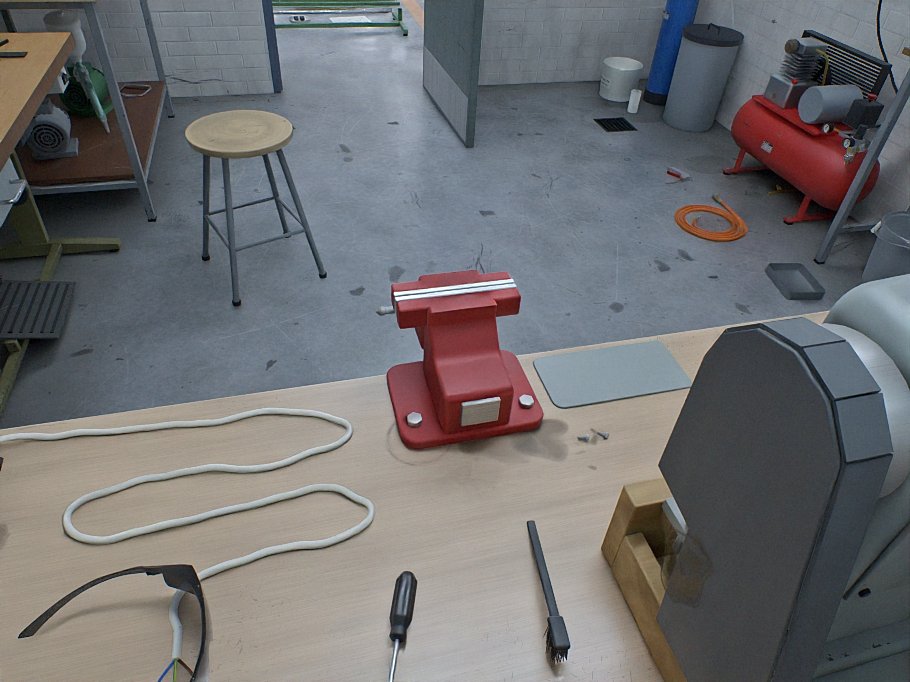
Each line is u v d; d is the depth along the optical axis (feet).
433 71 12.138
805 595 1.015
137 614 1.811
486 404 2.246
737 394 1.097
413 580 1.880
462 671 1.740
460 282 2.426
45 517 2.029
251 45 11.798
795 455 0.981
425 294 2.356
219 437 2.312
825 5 9.796
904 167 8.885
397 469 2.246
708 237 9.039
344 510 2.107
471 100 10.413
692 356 2.796
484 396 2.246
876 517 1.087
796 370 0.956
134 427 2.298
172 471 2.163
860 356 0.979
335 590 1.896
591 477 2.265
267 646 1.763
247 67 12.022
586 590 1.939
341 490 2.143
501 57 13.152
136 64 11.511
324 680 1.704
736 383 1.095
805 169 9.136
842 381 0.923
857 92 8.957
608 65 13.284
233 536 2.013
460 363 2.324
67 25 8.403
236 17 11.443
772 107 9.721
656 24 13.559
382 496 2.157
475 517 2.114
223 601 1.853
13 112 5.152
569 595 1.923
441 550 2.015
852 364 0.944
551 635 1.741
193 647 1.750
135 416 2.366
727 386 1.120
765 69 11.157
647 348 2.801
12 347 6.265
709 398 1.176
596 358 2.732
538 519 2.121
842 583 1.029
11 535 1.975
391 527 2.068
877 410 0.917
